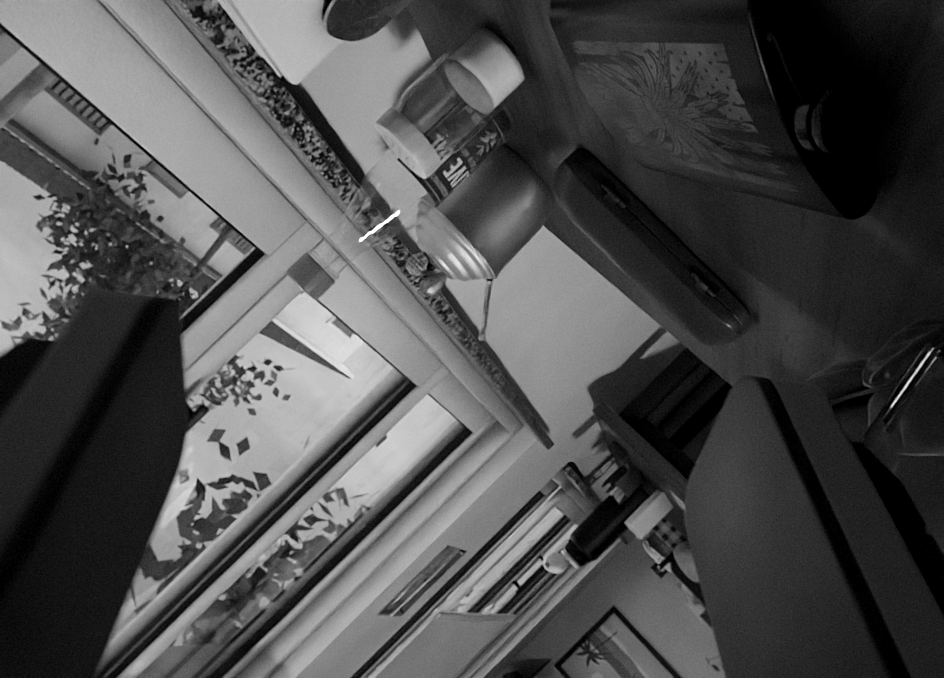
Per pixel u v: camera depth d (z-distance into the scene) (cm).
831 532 6.3
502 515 192.0
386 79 66.8
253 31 38.5
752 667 7.1
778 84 25.4
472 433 165.0
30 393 6.0
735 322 48.2
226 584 123.5
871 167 28.3
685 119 31.0
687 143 32.6
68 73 53.1
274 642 165.9
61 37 51.2
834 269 36.2
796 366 49.6
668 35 28.1
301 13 39.0
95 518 6.1
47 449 5.6
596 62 33.7
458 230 60.4
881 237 31.2
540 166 60.0
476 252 61.2
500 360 125.4
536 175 62.0
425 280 64.5
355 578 165.8
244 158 68.3
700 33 26.5
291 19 38.9
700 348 63.6
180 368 8.0
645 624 392.2
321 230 80.8
